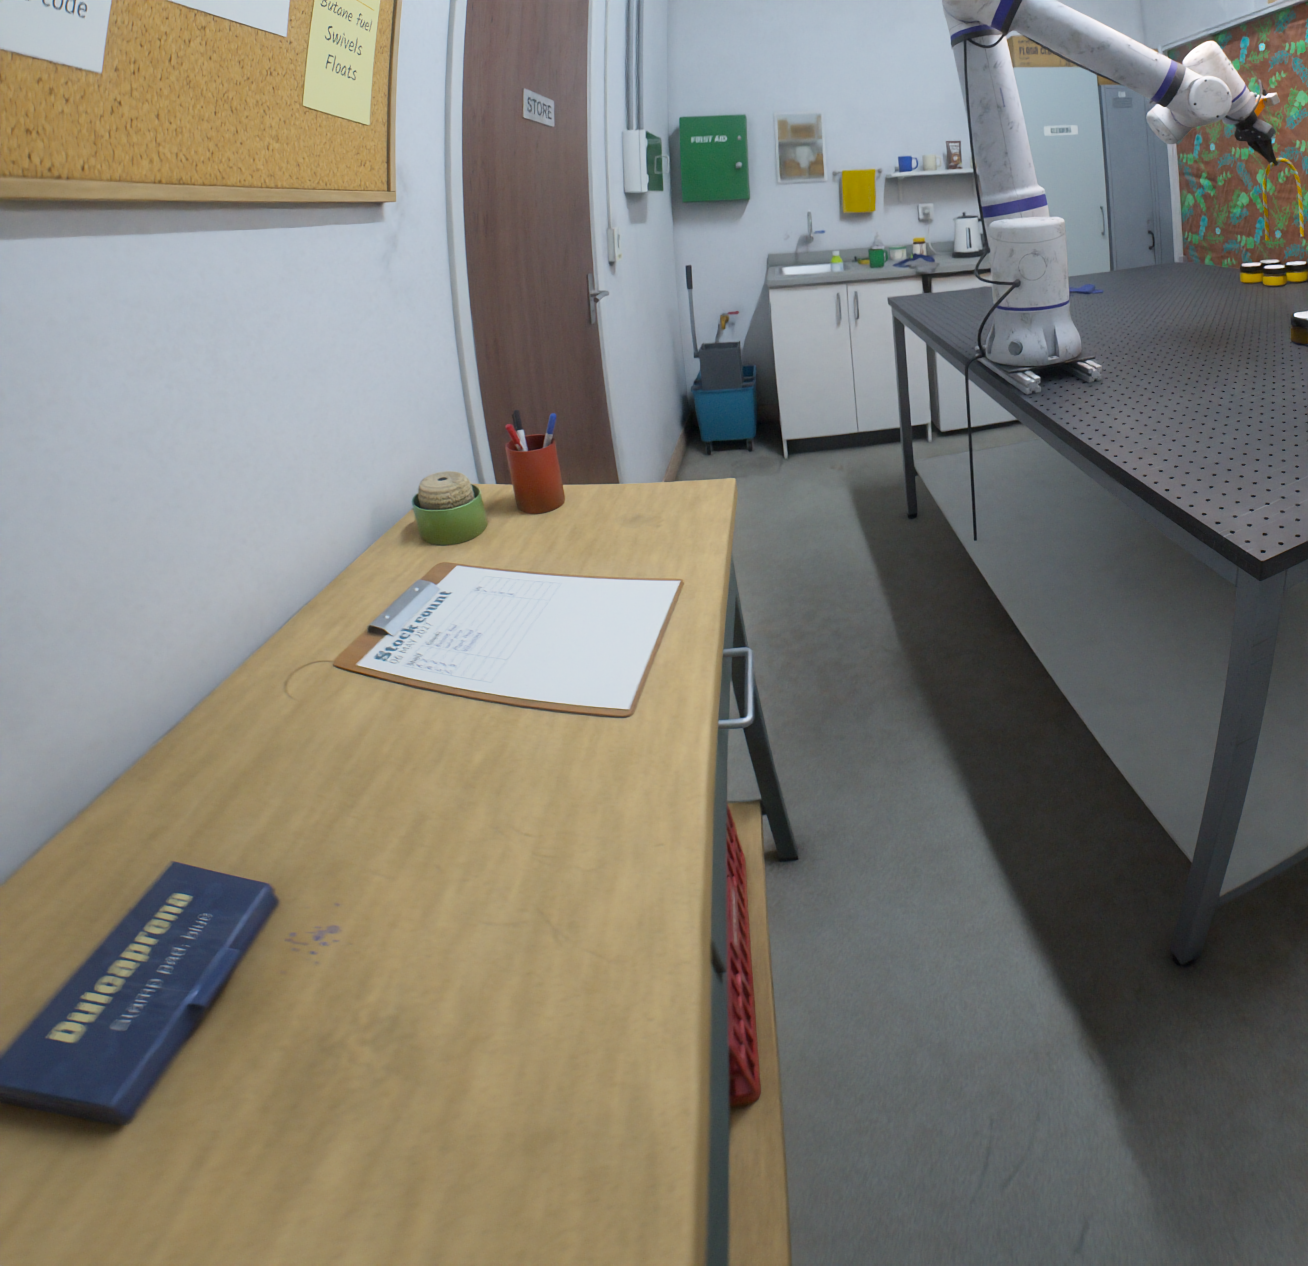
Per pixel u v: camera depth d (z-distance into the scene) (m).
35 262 0.204
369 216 0.713
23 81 0.193
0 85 0.175
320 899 0.135
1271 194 2.142
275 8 0.499
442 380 0.863
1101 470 0.864
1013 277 1.247
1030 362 1.206
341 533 0.523
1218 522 0.614
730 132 3.356
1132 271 2.530
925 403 3.049
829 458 2.882
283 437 0.468
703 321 3.386
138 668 0.194
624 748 0.344
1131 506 0.782
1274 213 2.129
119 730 0.156
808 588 1.792
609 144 2.125
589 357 1.698
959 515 1.861
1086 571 1.478
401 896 0.160
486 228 1.110
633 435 2.061
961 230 3.423
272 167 0.500
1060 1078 0.337
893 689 1.313
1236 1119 0.239
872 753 1.087
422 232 0.860
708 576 0.613
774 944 0.579
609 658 0.449
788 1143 0.252
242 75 0.451
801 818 0.887
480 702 0.358
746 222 3.485
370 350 0.676
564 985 0.141
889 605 1.695
